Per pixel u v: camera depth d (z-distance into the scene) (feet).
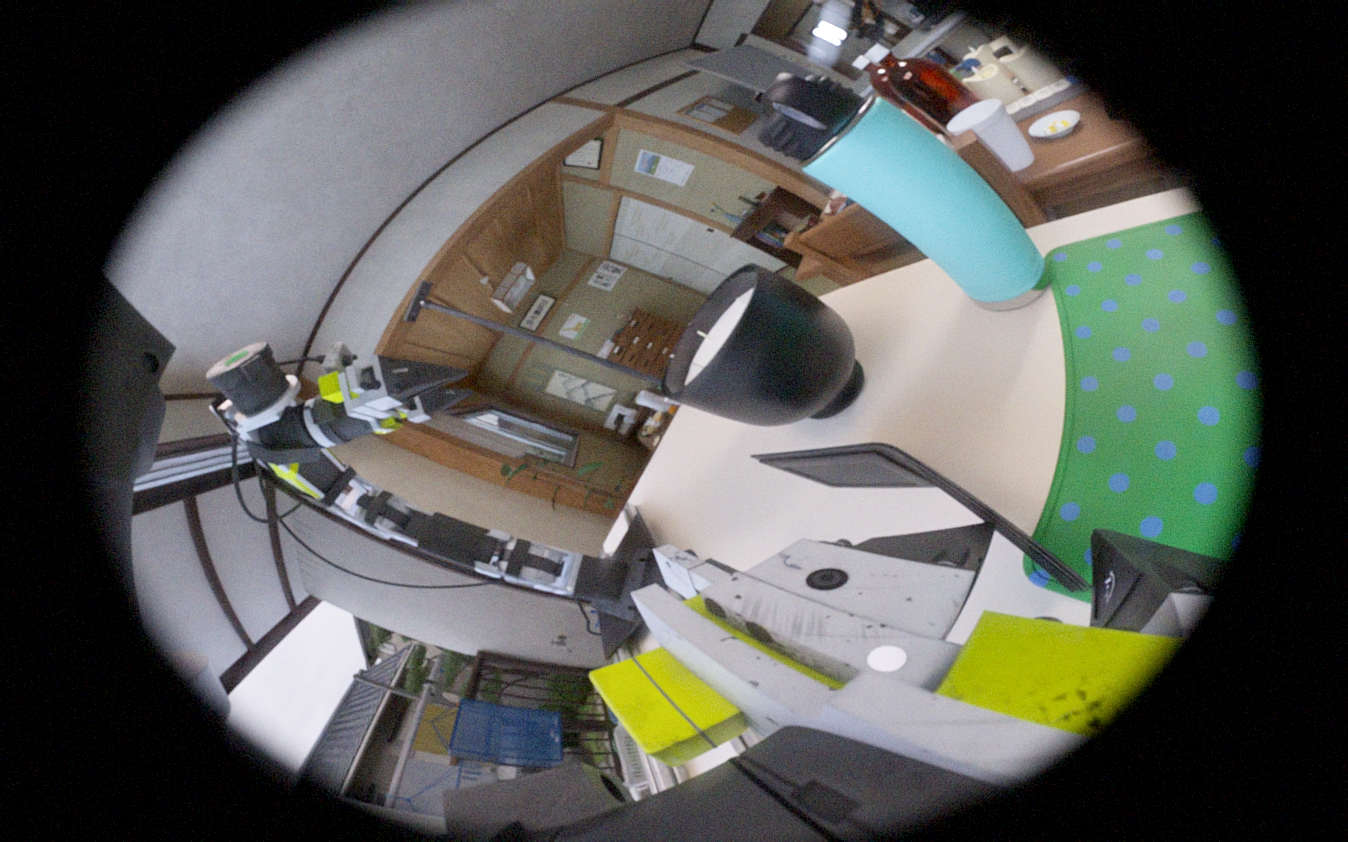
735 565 0.928
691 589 0.257
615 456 9.169
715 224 7.375
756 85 2.262
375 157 1.517
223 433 1.072
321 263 2.124
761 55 2.135
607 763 3.050
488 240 6.081
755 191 5.350
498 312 10.089
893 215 0.369
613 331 12.769
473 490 3.249
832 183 0.366
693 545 1.236
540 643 4.162
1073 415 0.253
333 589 2.995
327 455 0.811
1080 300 0.239
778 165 4.062
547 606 4.116
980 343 0.491
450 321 7.143
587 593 1.155
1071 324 0.265
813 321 0.634
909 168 0.242
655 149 4.524
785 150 0.328
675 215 7.497
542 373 12.281
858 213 0.978
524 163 3.098
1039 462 0.297
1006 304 0.402
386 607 3.338
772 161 4.022
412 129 1.525
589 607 4.056
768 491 1.016
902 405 0.674
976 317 0.509
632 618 0.987
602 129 3.446
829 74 2.895
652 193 6.513
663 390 0.940
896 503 0.561
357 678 1.560
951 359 0.566
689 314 13.425
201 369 0.995
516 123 2.795
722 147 3.800
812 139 0.267
